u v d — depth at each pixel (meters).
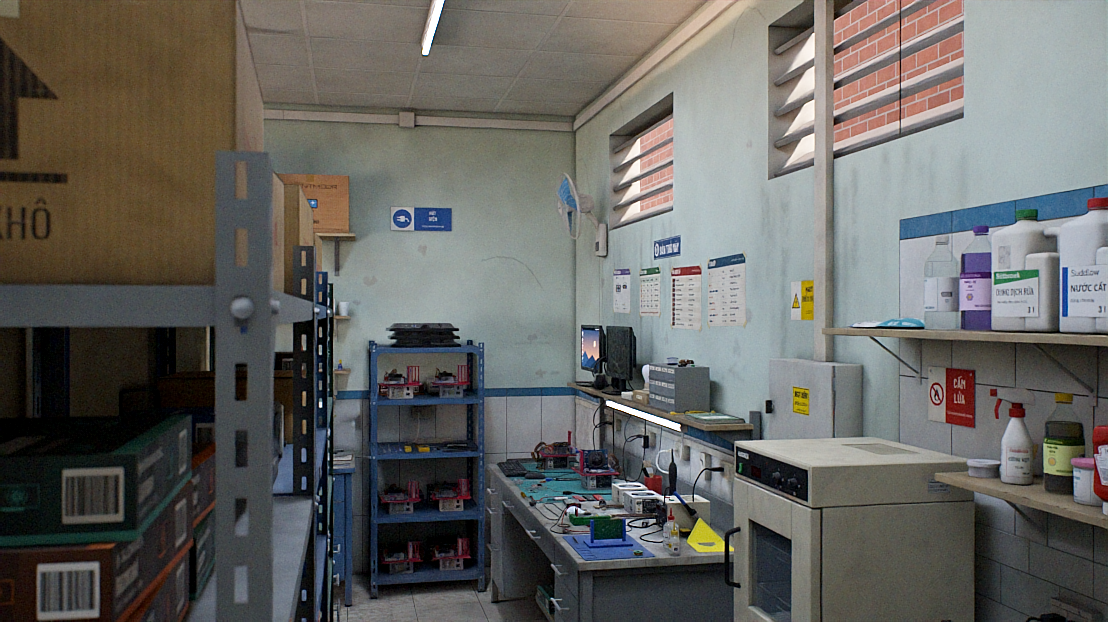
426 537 6.603
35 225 0.719
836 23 5.757
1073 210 2.133
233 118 0.753
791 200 3.491
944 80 2.644
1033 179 2.257
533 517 4.420
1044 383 2.222
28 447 0.779
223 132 0.751
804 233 3.392
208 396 2.294
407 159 6.566
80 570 0.728
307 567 1.676
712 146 4.249
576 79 5.747
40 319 0.679
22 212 0.717
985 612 2.422
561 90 6.029
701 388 4.141
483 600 5.909
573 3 4.343
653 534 4.013
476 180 6.667
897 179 2.817
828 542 2.262
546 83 5.847
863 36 3.056
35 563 0.722
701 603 3.727
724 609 3.748
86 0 0.726
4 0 0.712
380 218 6.530
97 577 0.730
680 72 4.659
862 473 2.280
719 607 3.743
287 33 4.809
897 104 5.117
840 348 3.144
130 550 0.785
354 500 6.500
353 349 6.495
